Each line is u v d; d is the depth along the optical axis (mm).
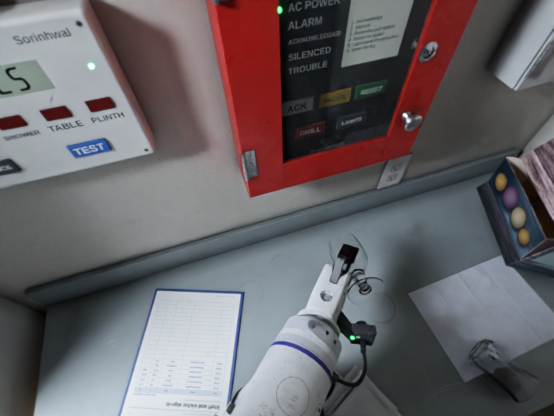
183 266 809
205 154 553
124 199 577
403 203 911
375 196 849
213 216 709
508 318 709
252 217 764
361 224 872
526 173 790
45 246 609
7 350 664
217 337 697
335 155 541
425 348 677
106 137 415
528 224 668
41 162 413
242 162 471
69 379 659
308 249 829
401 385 637
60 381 657
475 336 688
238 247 829
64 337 710
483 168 929
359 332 458
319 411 373
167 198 612
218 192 648
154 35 377
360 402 558
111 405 629
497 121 777
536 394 621
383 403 556
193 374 654
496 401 616
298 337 418
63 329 721
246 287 771
